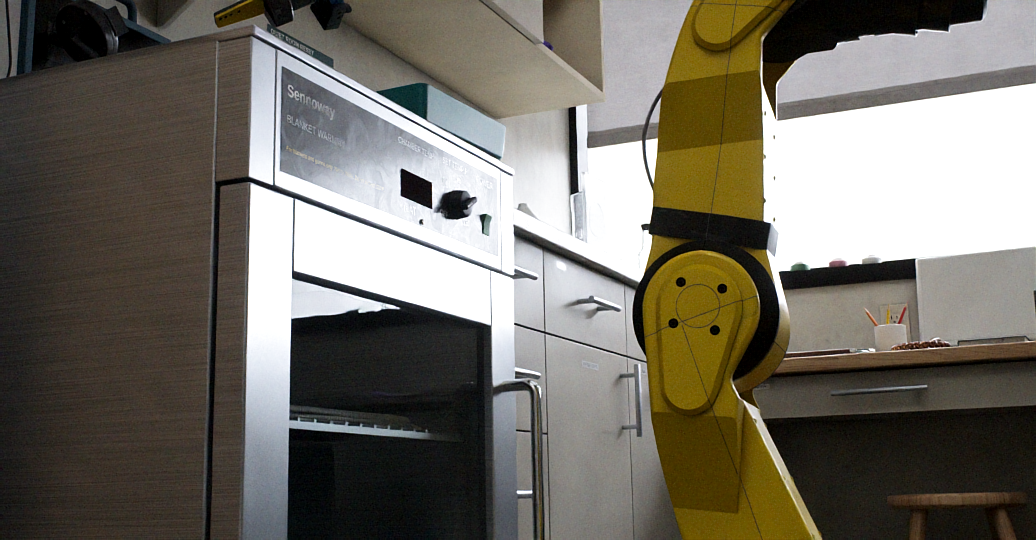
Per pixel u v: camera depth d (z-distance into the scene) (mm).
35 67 1532
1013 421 2942
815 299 3186
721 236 1211
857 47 3299
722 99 1227
